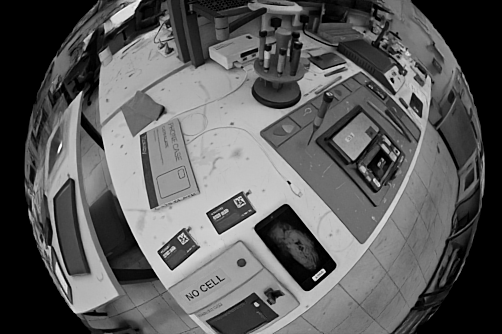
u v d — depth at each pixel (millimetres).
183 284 230
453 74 578
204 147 370
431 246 904
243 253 255
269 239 293
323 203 326
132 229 298
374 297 822
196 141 376
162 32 662
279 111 409
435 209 1050
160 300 837
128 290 828
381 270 908
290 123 392
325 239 299
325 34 563
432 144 1363
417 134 403
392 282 848
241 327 216
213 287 231
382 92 458
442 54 550
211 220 309
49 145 375
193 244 291
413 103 459
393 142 374
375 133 372
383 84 478
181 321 784
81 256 217
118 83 488
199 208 321
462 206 827
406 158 365
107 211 723
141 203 320
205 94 432
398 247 963
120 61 573
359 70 508
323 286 263
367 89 460
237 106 414
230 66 463
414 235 983
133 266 916
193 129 388
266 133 380
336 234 302
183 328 758
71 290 145
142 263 934
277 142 372
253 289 248
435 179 1180
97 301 185
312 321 801
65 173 319
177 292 223
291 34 280
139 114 412
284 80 341
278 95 405
